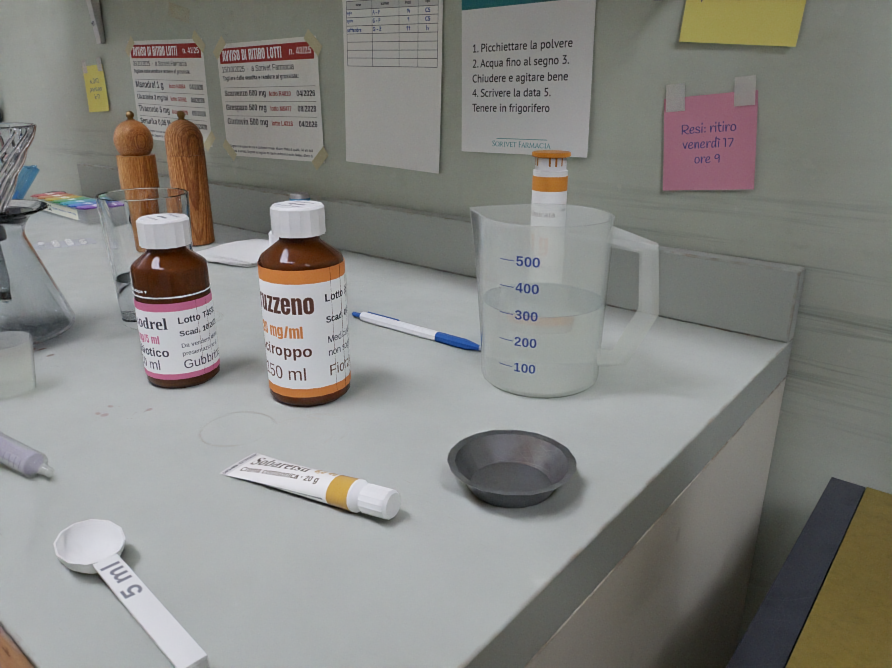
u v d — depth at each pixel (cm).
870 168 50.1
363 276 74.5
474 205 74.0
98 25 111.1
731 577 57.9
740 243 57.4
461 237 73.6
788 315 54.5
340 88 82.0
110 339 56.2
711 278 57.6
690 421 42.5
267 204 93.5
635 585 38.0
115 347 54.5
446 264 75.9
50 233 96.4
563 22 62.0
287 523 32.6
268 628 26.3
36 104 136.0
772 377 53.4
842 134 50.7
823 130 51.4
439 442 40.0
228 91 95.6
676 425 42.0
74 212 103.6
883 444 54.5
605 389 46.9
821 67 50.4
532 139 67.1
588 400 45.3
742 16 52.6
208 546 31.0
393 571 29.4
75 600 27.7
